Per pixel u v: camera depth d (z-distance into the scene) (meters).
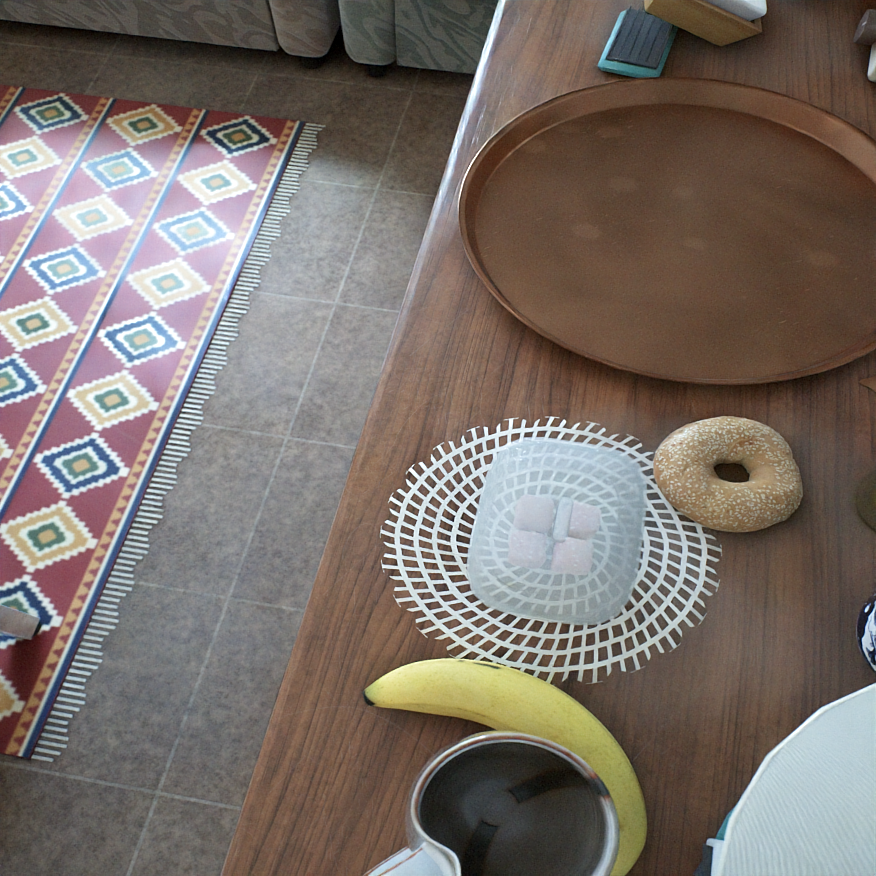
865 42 0.708
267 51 1.944
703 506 0.516
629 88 0.693
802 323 0.604
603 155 0.679
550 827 0.442
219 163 1.779
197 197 1.736
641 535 0.533
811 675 0.493
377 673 0.495
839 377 0.585
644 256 0.632
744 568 0.523
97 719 1.272
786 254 0.632
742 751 0.474
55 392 1.526
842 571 0.522
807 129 0.686
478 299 0.617
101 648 1.320
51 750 1.249
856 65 0.728
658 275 0.624
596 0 0.768
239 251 1.671
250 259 1.669
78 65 1.925
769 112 0.693
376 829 0.457
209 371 1.548
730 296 0.615
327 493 1.439
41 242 1.684
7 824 1.206
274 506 1.428
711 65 0.729
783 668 0.495
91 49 1.950
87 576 1.368
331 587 0.519
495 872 0.424
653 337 0.599
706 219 0.648
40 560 1.381
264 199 1.733
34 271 1.651
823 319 0.605
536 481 0.549
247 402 1.521
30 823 1.207
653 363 0.589
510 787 0.458
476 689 0.459
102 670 1.305
